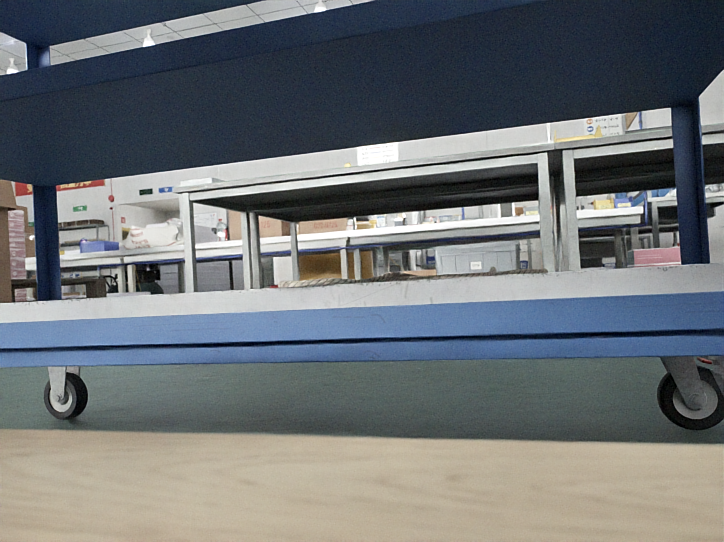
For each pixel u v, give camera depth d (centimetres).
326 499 19.1
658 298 53.8
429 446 24.5
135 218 1686.4
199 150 108.8
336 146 111.8
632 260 309.9
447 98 85.8
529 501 18.0
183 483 21.5
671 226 697.3
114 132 93.7
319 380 158.0
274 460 23.7
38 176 123.6
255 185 282.3
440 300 66.6
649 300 54.0
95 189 1330.2
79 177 127.0
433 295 66.8
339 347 64.4
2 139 94.1
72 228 1325.0
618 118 1013.7
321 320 63.4
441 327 59.6
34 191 132.9
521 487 19.2
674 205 452.9
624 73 79.2
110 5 117.6
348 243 637.3
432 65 72.1
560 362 165.6
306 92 79.6
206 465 23.6
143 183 1293.2
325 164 1169.7
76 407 123.1
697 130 94.8
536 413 107.2
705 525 15.7
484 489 19.2
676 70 79.1
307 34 63.8
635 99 91.7
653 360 159.9
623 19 61.9
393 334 61.0
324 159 1170.4
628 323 54.5
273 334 65.0
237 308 73.7
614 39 67.2
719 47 71.6
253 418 116.3
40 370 216.5
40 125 87.7
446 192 315.9
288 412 120.0
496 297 64.8
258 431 105.5
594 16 60.8
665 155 266.6
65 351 75.2
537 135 1052.7
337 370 174.5
